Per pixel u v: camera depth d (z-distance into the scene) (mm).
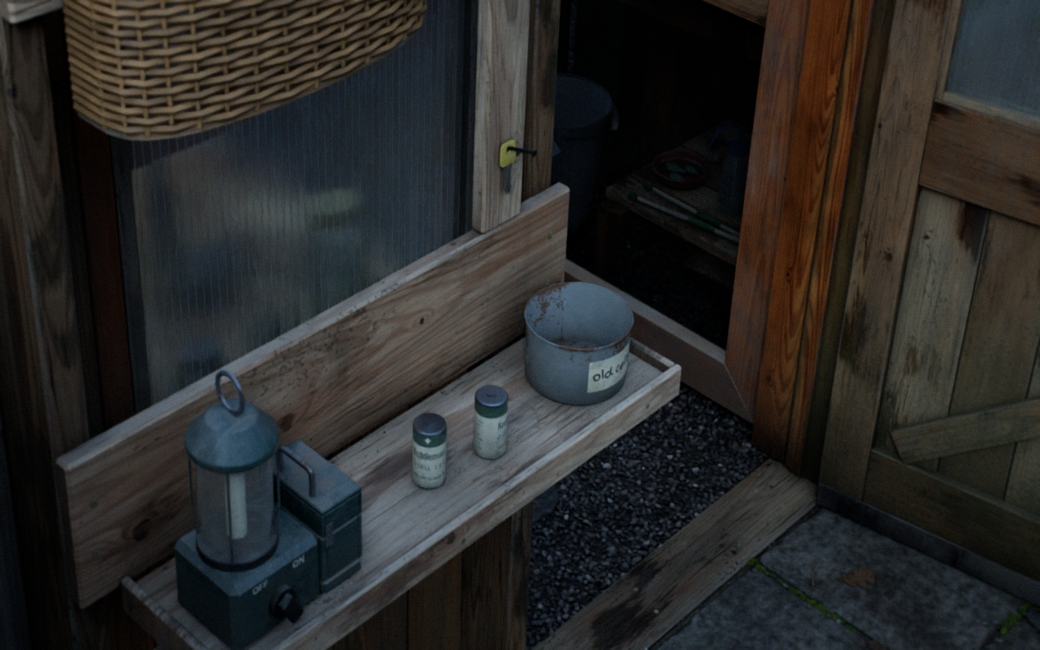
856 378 3006
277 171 1816
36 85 1258
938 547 3047
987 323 2833
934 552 3057
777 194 3084
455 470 1642
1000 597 2996
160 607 1464
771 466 3253
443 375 1744
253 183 1795
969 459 2959
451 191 2055
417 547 1536
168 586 1499
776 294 3125
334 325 1583
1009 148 2671
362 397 1655
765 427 3261
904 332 2931
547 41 1703
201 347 1826
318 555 1476
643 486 3193
